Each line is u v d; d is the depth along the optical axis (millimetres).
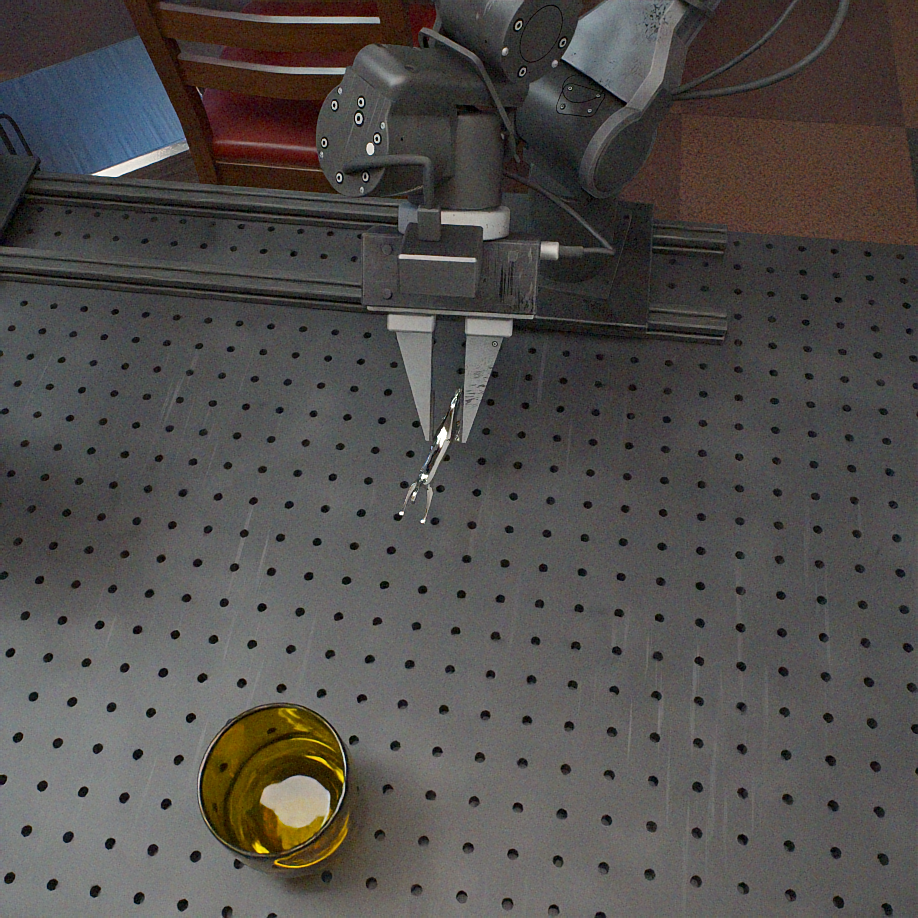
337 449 691
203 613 623
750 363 713
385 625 614
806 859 534
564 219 665
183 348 737
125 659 608
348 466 677
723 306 742
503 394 705
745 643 600
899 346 716
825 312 735
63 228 809
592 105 601
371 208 781
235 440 692
